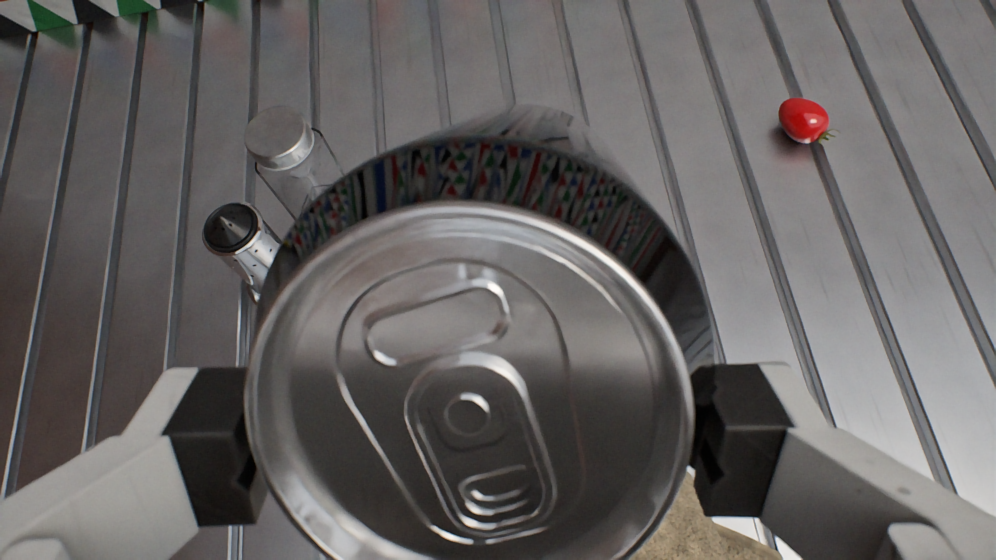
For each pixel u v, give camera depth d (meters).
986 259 0.495
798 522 0.093
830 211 0.525
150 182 0.612
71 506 0.078
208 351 0.538
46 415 0.532
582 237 0.073
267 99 0.636
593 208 0.080
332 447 0.087
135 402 0.528
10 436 0.529
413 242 0.078
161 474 0.088
